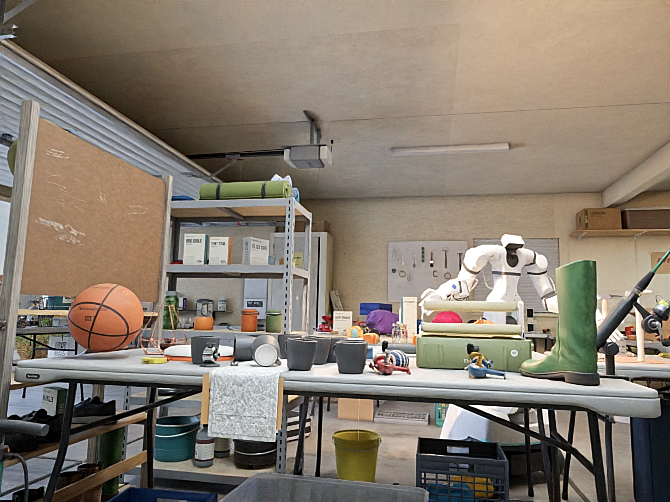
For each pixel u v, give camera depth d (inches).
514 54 132.81
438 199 288.30
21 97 125.69
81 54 137.97
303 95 160.41
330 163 183.29
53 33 127.82
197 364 59.68
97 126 144.78
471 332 64.66
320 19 119.15
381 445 134.77
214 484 100.90
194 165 182.95
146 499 66.99
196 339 59.65
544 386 47.16
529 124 179.81
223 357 65.53
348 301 290.53
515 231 277.57
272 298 279.20
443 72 143.37
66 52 137.08
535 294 272.71
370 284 289.36
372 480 102.57
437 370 59.40
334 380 50.84
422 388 48.99
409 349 86.09
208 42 130.38
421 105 165.89
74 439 71.56
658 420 86.78
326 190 280.57
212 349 57.64
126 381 55.40
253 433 51.18
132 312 64.16
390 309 263.54
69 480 73.49
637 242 264.69
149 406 69.76
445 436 118.85
